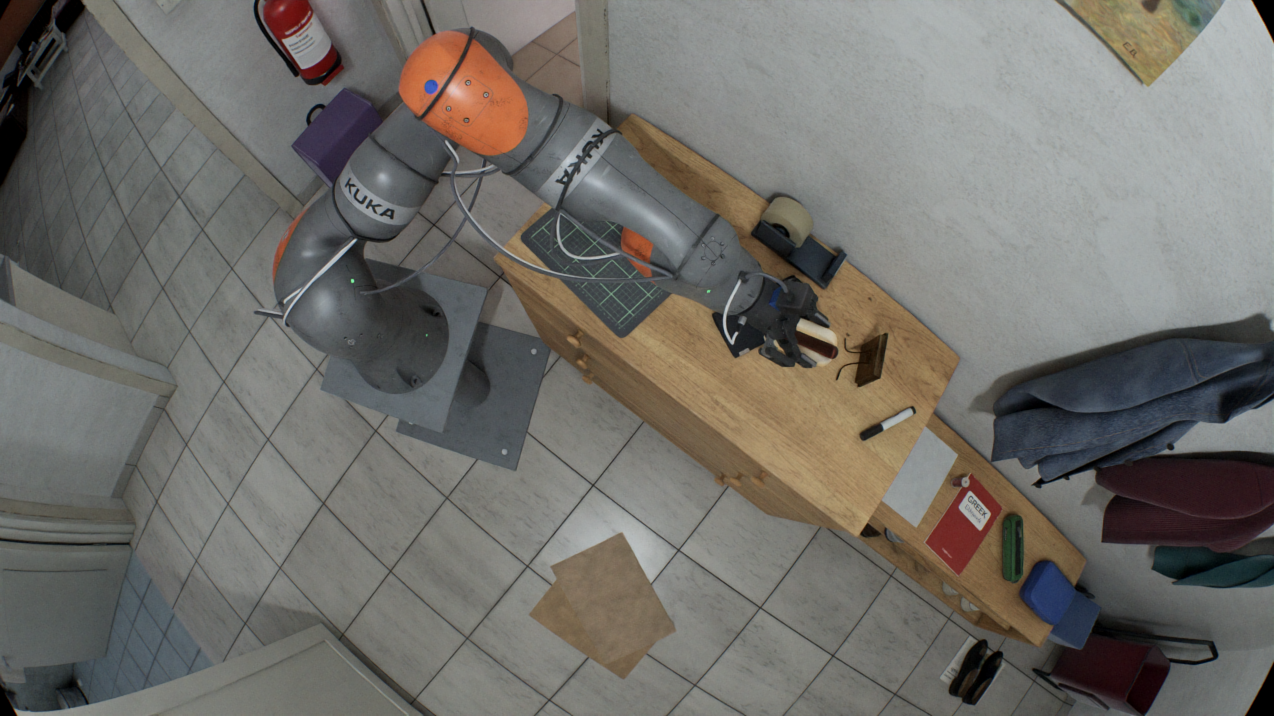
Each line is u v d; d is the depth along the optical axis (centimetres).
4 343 79.2
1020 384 90.9
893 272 106.0
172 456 174.2
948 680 160.7
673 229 69.4
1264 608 44.5
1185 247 44.1
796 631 167.3
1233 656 63.3
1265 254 29.3
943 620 167.0
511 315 189.3
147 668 149.7
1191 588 83.9
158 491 170.4
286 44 126.3
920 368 107.3
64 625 112.3
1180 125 33.7
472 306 120.6
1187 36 23.3
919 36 57.0
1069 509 119.3
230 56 120.2
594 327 108.0
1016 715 155.2
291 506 172.7
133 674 147.4
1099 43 36.6
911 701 159.8
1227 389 38.7
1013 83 51.7
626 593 169.7
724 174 115.9
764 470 108.1
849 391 106.1
